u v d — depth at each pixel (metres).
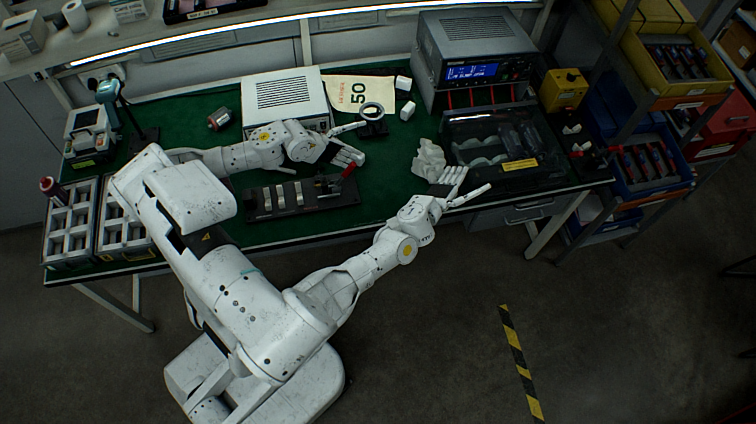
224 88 1.600
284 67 1.682
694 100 1.329
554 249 2.184
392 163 1.443
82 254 1.176
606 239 1.992
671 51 1.320
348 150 1.341
